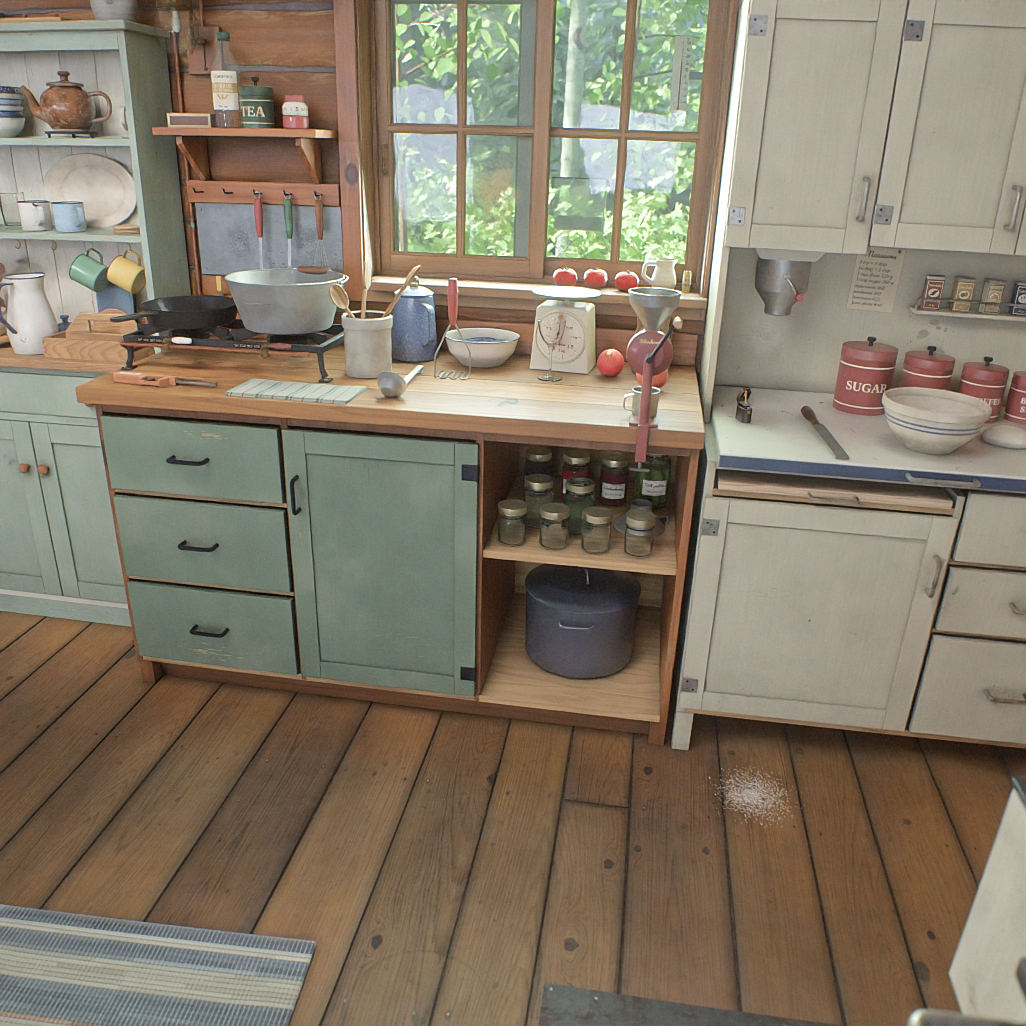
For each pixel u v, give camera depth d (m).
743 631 2.076
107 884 1.780
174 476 2.149
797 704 2.124
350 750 2.213
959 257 2.224
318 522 2.142
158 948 1.627
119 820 1.952
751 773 2.174
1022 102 1.807
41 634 2.670
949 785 2.144
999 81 1.804
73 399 2.439
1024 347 2.283
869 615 2.010
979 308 2.237
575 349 2.296
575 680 2.358
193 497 2.185
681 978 1.619
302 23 2.271
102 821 1.947
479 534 2.099
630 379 2.274
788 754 2.246
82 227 2.415
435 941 1.684
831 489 1.918
